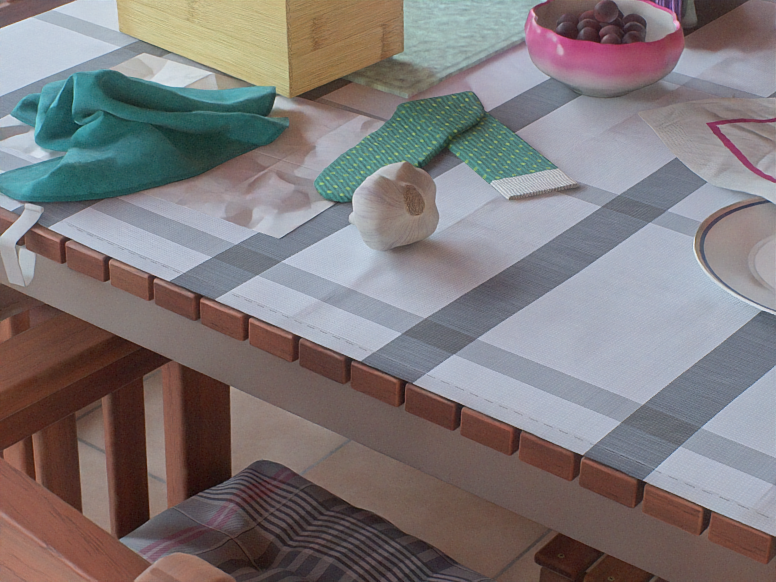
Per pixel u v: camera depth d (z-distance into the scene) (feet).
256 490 4.825
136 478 4.948
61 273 4.223
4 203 4.165
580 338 3.690
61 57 4.966
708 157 4.477
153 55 4.997
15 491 2.566
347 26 4.777
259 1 4.647
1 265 4.357
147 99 4.387
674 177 4.385
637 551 3.447
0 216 4.128
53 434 4.625
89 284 4.173
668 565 3.412
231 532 4.680
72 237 4.024
